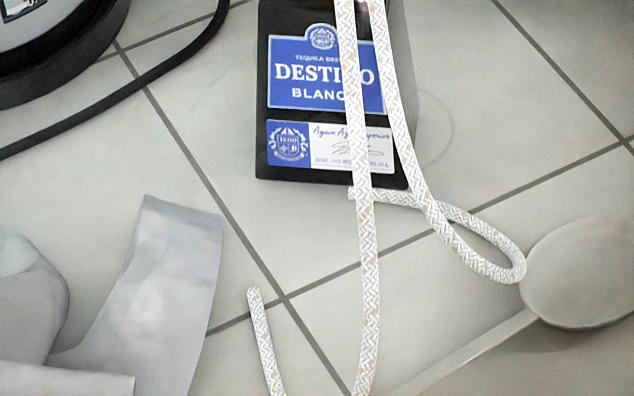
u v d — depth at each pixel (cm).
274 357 74.2
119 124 85.2
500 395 72.7
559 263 76.9
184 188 82.0
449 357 71.7
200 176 82.4
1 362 62.1
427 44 87.8
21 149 83.9
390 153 78.5
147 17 90.5
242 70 87.3
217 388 73.8
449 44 87.7
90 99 86.5
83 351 74.9
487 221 79.4
